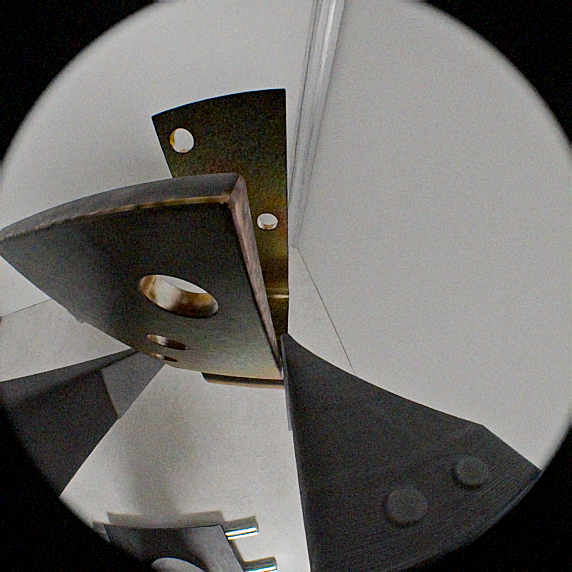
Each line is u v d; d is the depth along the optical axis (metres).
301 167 0.403
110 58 0.119
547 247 0.079
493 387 0.134
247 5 0.127
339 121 0.277
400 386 0.289
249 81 0.249
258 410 0.378
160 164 0.319
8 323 0.318
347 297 0.411
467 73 0.079
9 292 0.291
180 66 0.186
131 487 0.228
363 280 0.345
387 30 0.113
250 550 0.195
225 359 0.059
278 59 0.225
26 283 0.321
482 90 0.078
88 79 0.124
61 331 0.377
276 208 0.106
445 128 0.131
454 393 0.185
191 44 0.161
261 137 0.073
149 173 0.323
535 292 0.094
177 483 0.262
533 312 0.096
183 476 0.274
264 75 0.246
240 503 0.260
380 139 0.216
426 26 0.076
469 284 0.159
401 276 0.255
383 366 0.330
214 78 0.225
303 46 0.210
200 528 0.199
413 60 0.116
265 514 0.252
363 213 0.300
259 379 0.127
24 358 0.290
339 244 0.395
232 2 0.117
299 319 0.505
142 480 0.245
